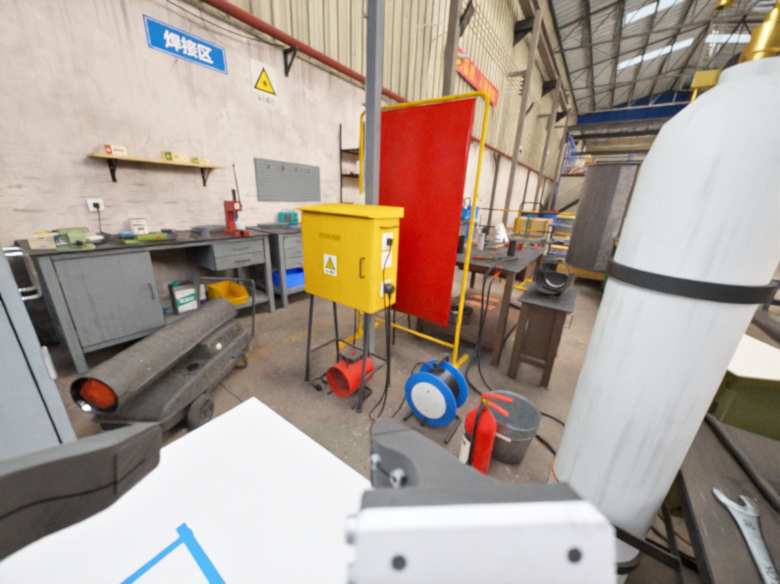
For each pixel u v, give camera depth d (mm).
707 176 446
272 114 3193
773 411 1046
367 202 1721
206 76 2625
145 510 475
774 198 419
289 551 431
